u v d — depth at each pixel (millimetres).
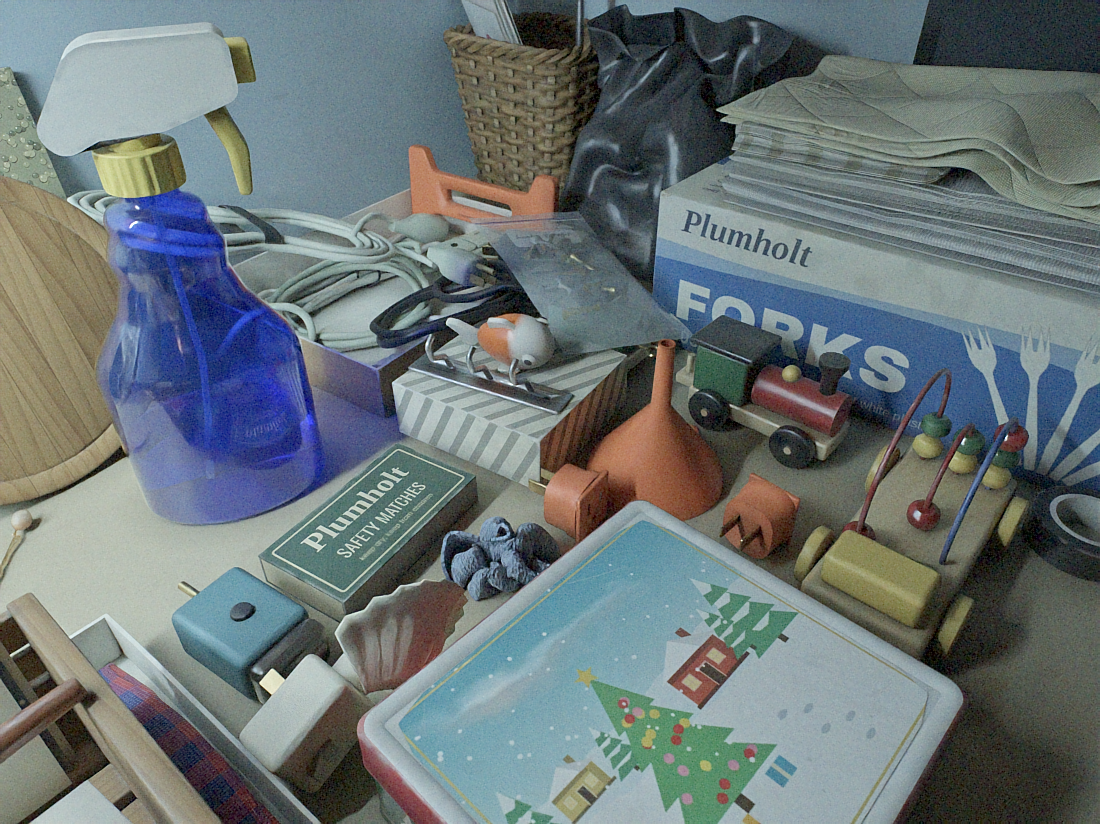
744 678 304
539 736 285
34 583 421
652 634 321
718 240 542
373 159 788
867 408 528
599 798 267
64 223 467
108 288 487
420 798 267
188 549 440
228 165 660
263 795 325
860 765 276
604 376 499
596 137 692
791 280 521
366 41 733
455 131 872
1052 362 441
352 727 328
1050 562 427
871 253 477
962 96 528
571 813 263
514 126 773
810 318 525
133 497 475
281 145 696
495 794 268
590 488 426
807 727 287
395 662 322
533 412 468
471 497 463
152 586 418
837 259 493
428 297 635
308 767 313
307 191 735
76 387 477
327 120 727
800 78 561
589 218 712
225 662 351
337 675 318
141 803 294
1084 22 527
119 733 248
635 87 685
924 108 483
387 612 320
